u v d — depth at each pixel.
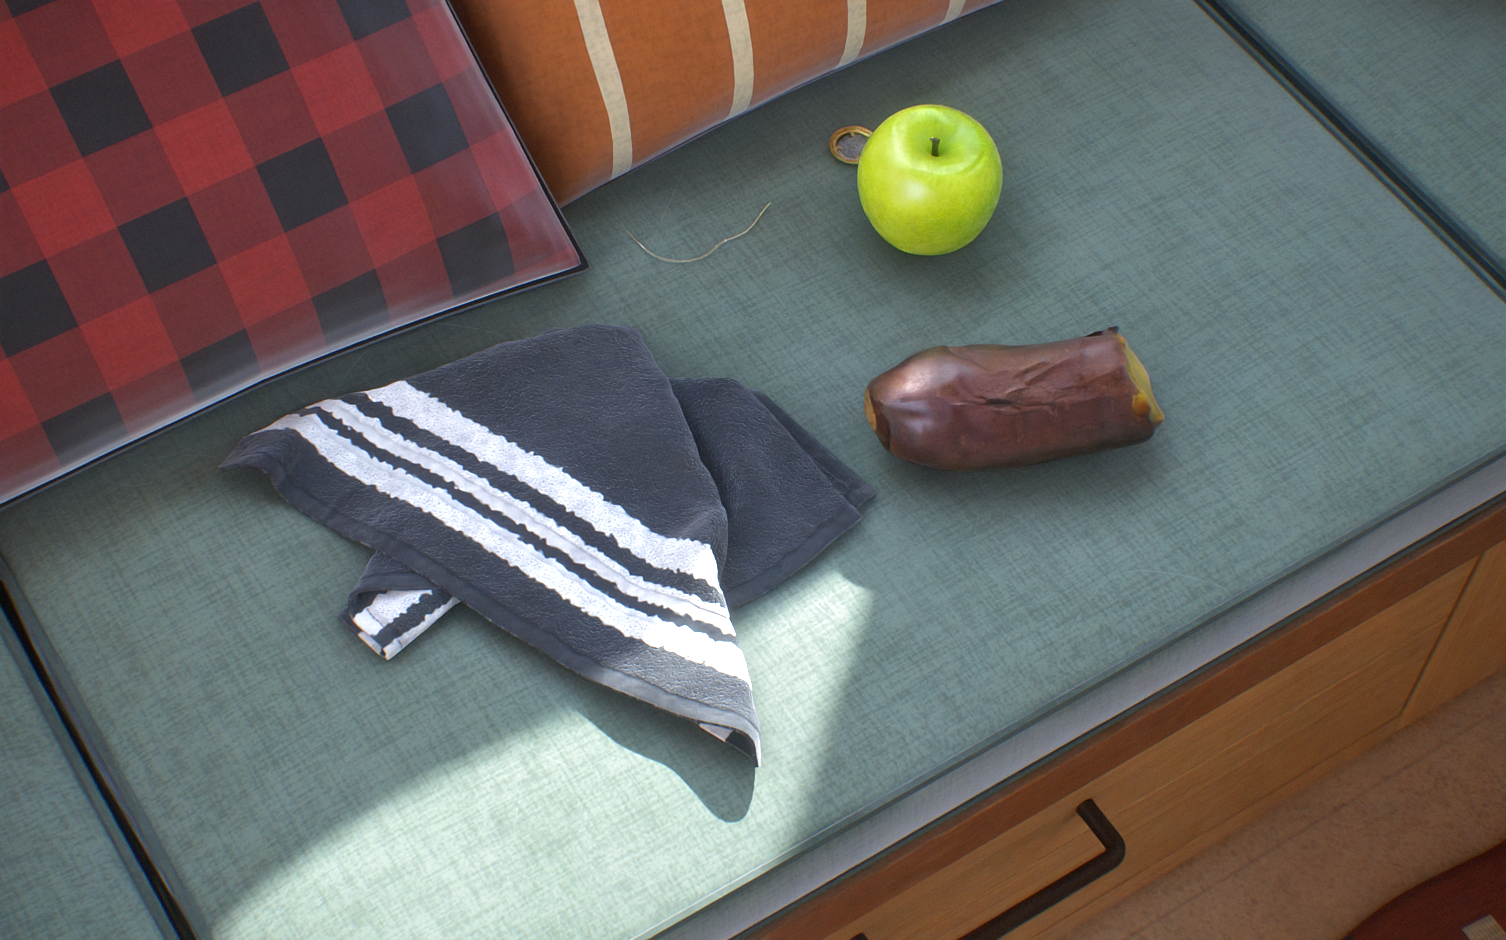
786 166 1.319
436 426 1.193
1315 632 1.253
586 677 1.121
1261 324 1.260
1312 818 1.614
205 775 1.101
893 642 1.144
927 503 1.190
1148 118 1.344
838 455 1.210
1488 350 1.258
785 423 1.217
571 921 1.065
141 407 1.150
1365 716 1.503
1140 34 1.381
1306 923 1.570
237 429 1.205
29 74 1.098
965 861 1.275
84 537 1.171
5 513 1.183
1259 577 1.181
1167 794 1.390
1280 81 1.373
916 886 1.261
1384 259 1.290
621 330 1.220
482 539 1.155
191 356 1.146
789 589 1.161
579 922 1.065
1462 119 1.350
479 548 1.152
